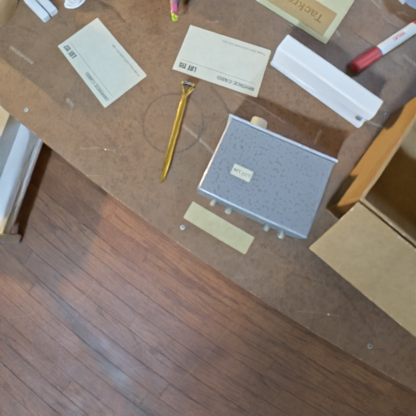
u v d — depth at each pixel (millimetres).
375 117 555
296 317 444
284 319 1099
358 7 642
